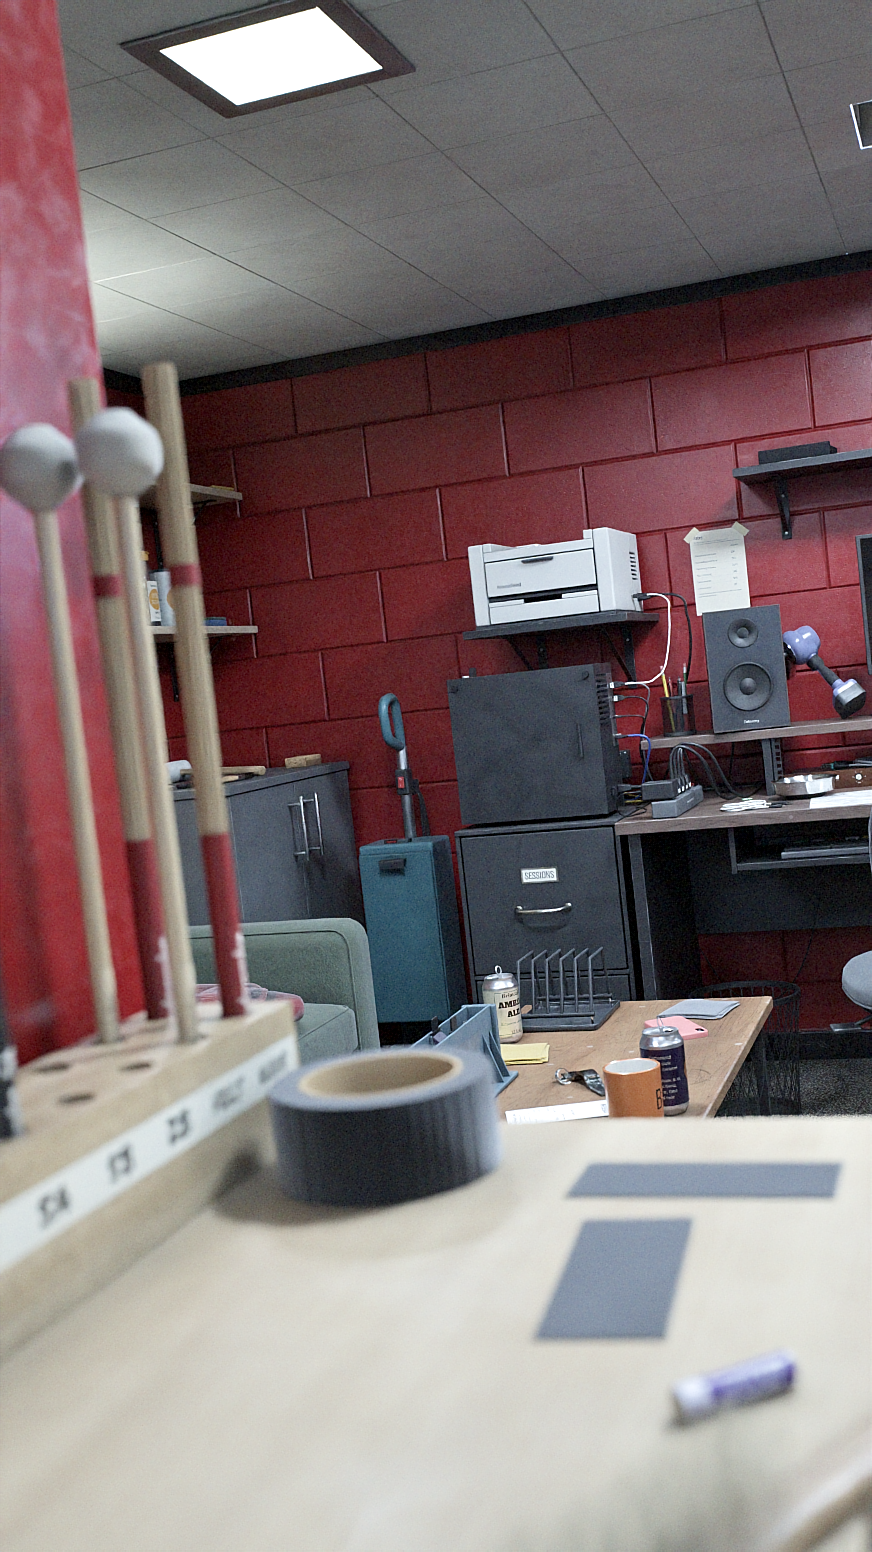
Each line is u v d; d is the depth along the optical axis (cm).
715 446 401.5
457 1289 60.9
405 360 426.4
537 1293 59.7
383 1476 47.1
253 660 449.7
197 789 81.4
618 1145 76.9
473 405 421.3
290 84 240.3
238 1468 48.6
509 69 244.9
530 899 363.4
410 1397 52.1
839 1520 41.5
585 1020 294.2
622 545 388.6
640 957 346.7
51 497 76.6
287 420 439.3
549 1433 48.6
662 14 230.5
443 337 421.5
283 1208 73.0
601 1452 47.1
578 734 358.6
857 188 330.5
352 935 342.5
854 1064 398.4
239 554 448.0
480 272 364.9
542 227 333.8
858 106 300.7
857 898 382.5
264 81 238.0
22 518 84.4
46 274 88.6
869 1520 43.0
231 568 449.2
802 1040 407.9
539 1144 78.5
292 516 441.5
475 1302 59.5
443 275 364.0
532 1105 241.3
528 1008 311.7
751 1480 39.0
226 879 81.6
